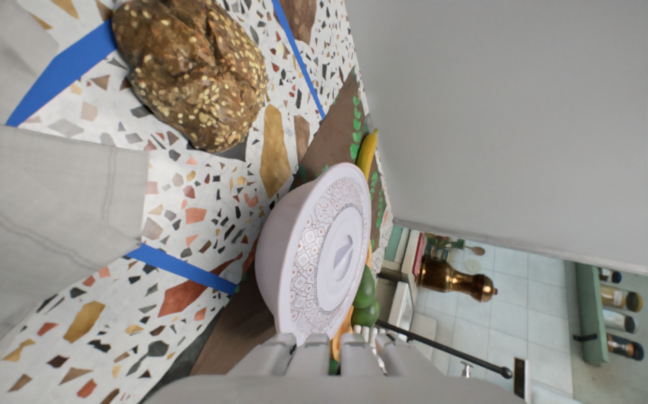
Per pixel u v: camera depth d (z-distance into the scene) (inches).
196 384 2.23
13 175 4.61
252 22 9.47
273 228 9.85
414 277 42.53
